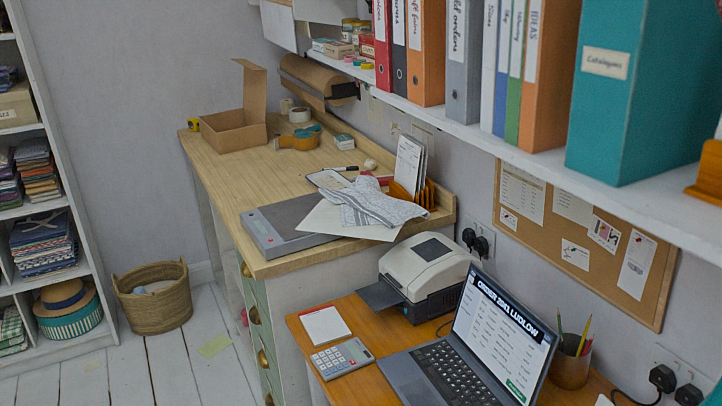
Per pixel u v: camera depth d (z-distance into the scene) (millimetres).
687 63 756
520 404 1190
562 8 834
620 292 1194
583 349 1281
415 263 1507
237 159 2270
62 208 2597
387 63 1291
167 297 2623
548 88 882
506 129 969
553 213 1330
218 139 2300
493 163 1530
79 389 2393
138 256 2876
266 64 2779
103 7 2385
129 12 2434
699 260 1019
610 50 740
